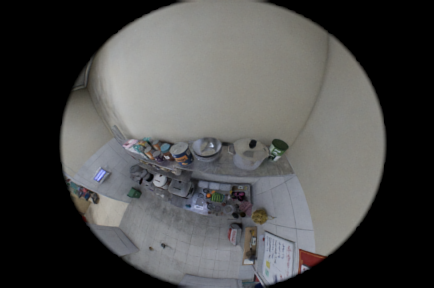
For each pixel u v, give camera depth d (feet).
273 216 1.322
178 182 2.998
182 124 1.493
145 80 0.736
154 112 1.292
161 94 1.005
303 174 1.002
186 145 1.170
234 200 3.089
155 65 0.568
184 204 2.759
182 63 0.637
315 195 0.570
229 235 2.222
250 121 1.292
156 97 1.040
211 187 3.522
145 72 0.614
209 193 3.253
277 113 1.087
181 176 2.212
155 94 0.991
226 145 1.731
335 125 0.426
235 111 1.198
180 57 0.555
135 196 3.391
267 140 1.541
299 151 1.235
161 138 1.904
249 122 1.309
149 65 0.533
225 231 2.945
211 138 1.438
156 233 1.821
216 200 3.038
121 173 3.097
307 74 0.454
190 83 0.897
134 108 1.177
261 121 1.256
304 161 1.054
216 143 1.424
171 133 1.714
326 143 0.605
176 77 0.804
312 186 0.705
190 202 2.895
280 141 1.224
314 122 0.834
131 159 4.350
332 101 0.379
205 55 0.568
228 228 2.857
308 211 0.528
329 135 0.548
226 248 1.797
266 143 1.607
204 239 2.338
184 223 3.173
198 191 3.444
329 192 0.357
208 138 1.444
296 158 1.299
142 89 0.862
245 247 1.011
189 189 2.890
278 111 1.058
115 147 2.800
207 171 1.189
